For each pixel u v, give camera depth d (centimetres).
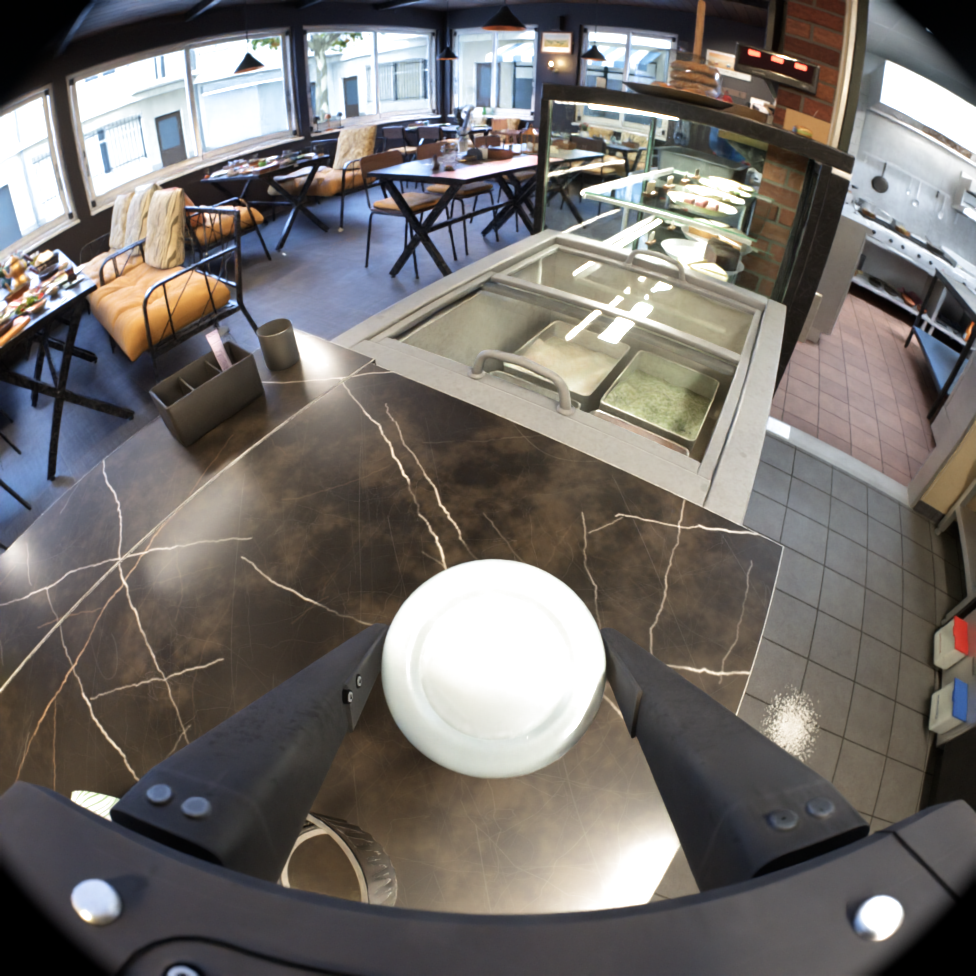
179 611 30.5
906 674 108.7
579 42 411.1
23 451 175.1
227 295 193.3
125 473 40.4
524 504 39.0
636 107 70.2
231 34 268.8
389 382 50.5
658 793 23.3
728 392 55.9
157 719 24.4
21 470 164.9
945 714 84.5
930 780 81.0
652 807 22.7
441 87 539.8
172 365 223.6
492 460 42.4
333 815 22.0
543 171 90.8
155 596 31.1
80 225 264.8
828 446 186.9
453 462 42.1
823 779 5.0
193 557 34.0
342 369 52.3
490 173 225.0
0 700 21.4
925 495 152.3
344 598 32.5
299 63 352.4
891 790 83.2
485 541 36.3
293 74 361.1
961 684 86.1
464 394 52.4
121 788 20.3
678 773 6.8
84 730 22.3
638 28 360.2
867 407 213.2
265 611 31.3
